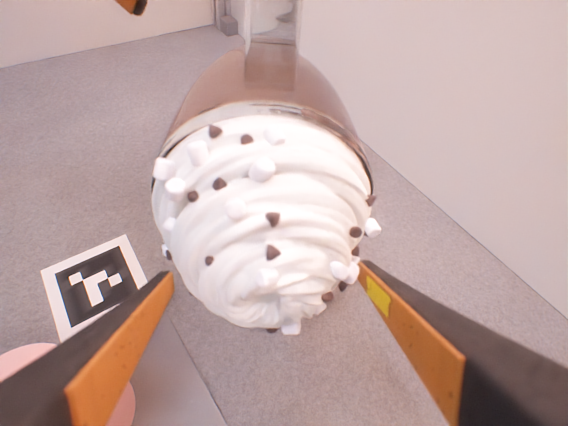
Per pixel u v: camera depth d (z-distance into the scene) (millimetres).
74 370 58
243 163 95
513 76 298
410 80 386
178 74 550
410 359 80
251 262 92
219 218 95
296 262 93
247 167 96
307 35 495
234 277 95
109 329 73
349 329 326
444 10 321
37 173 396
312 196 97
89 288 321
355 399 289
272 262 91
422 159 423
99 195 387
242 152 95
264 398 282
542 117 294
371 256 379
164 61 568
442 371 65
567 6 249
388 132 450
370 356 313
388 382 301
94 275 329
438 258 388
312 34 486
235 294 95
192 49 602
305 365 301
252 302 107
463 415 60
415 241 399
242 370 293
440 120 378
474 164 368
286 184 96
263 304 109
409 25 357
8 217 357
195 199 99
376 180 454
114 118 469
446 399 64
